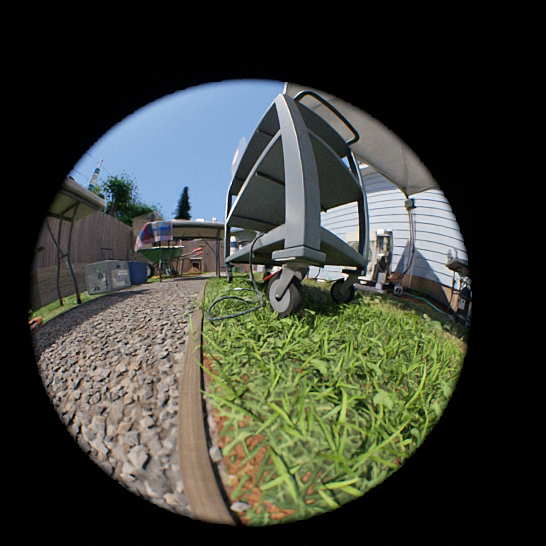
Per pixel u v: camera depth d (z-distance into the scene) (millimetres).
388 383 65
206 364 132
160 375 101
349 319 258
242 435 56
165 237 929
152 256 1475
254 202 465
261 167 231
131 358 109
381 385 69
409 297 809
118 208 4193
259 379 114
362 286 1350
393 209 746
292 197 146
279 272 269
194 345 156
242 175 496
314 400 82
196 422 57
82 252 631
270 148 150
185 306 354
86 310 198
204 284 843
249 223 749
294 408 77
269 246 253
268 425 64
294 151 98
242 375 119
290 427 60
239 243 652
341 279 407
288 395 92
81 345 73
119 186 2364
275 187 334
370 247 1359
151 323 219
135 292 554
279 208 505
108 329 153
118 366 82
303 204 130
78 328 102
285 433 56
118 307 280
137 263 906
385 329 195
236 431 59
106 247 1275
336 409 59
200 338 178
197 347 153
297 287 214
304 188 120
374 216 1192
